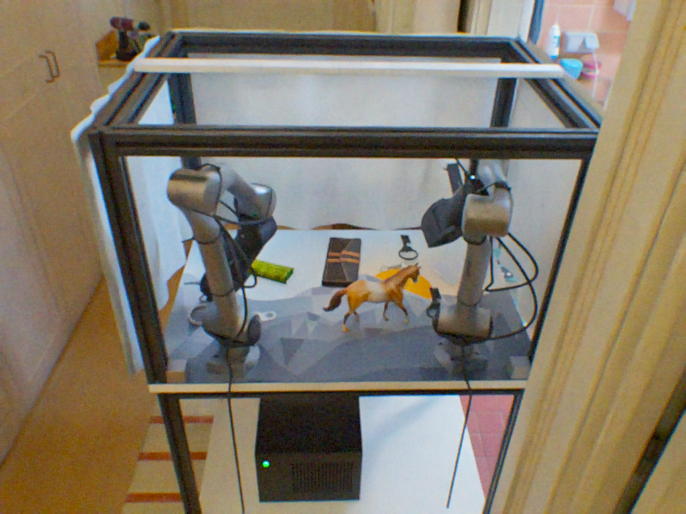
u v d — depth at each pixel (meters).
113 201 0.987
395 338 1.371
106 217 1.054
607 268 0.809
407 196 1.705
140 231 1.054
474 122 1.581
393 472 1.794
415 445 1.876
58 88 2.411
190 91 1.460
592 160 0.832
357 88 1.529
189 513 1.527
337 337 1.368
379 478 1.775
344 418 1.675
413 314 1.443
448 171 1.366
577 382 0.874
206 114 1.556
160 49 1.282
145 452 2.090
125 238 1.036
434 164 1.667
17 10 2.098
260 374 1.267
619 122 0.755
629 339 0.776
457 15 1.632
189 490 1.469
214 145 0.943
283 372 1.274
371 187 1.684
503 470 1.238
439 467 1.813
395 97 1.529
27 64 2.170
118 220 1.012
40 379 2.295
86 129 0.964
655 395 0.840
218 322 1.213
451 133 0.951
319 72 1.169
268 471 1.617
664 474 0.880
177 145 0.940
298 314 1.431
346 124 1.593
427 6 1.625
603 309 0.793
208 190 0.972
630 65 0.729
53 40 2.363
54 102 2.384
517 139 0.949
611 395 0.838
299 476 1.636
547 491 0.989
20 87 2.123
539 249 1.338
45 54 2.305
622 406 0.834
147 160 1.325
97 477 2.009
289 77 1.493
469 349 1.282
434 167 1.673
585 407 0.857
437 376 1.277
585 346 0.848
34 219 2.234
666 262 0.704
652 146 0.677
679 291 0.715
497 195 0.969
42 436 2.139
